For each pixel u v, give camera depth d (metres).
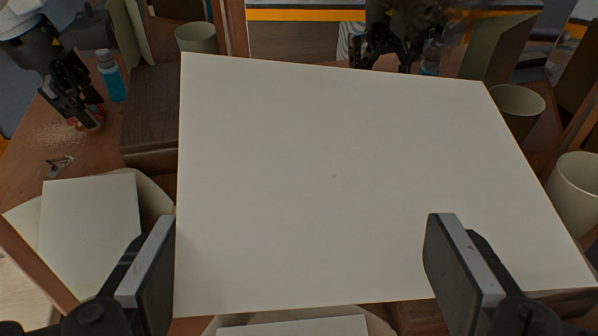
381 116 0.168
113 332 0.082
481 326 0.092
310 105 0.161
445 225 0.115
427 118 0.175
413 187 0.150
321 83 0.171
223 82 0.157
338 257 0.125
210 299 0.108
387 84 0.182
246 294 0.111
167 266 0.110
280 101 0.158
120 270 0.107
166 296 0.109
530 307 0.083
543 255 0.146
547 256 0.146
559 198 0.461
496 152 0.173
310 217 0.131
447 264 0.109
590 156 0.477
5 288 0.487
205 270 0.112
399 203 0.143
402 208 0.142
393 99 0.176
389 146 0.159
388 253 0.130
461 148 0.169
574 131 0.614
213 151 0.137
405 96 0.180
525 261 0.142
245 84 0.159
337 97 0.168
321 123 0.157
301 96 0.163
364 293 0.120
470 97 0.191
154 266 0.102
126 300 0.094
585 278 0.145
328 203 0.136
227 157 0.137
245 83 0.159
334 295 0.117
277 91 0.161
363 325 0.378
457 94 0.190
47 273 0.267
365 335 0.369
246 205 0.128
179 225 0.118
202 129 0.141
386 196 0.144
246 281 0.113
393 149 0.158
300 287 0.116
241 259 0.117
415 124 0.170
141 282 0.097
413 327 0.377
